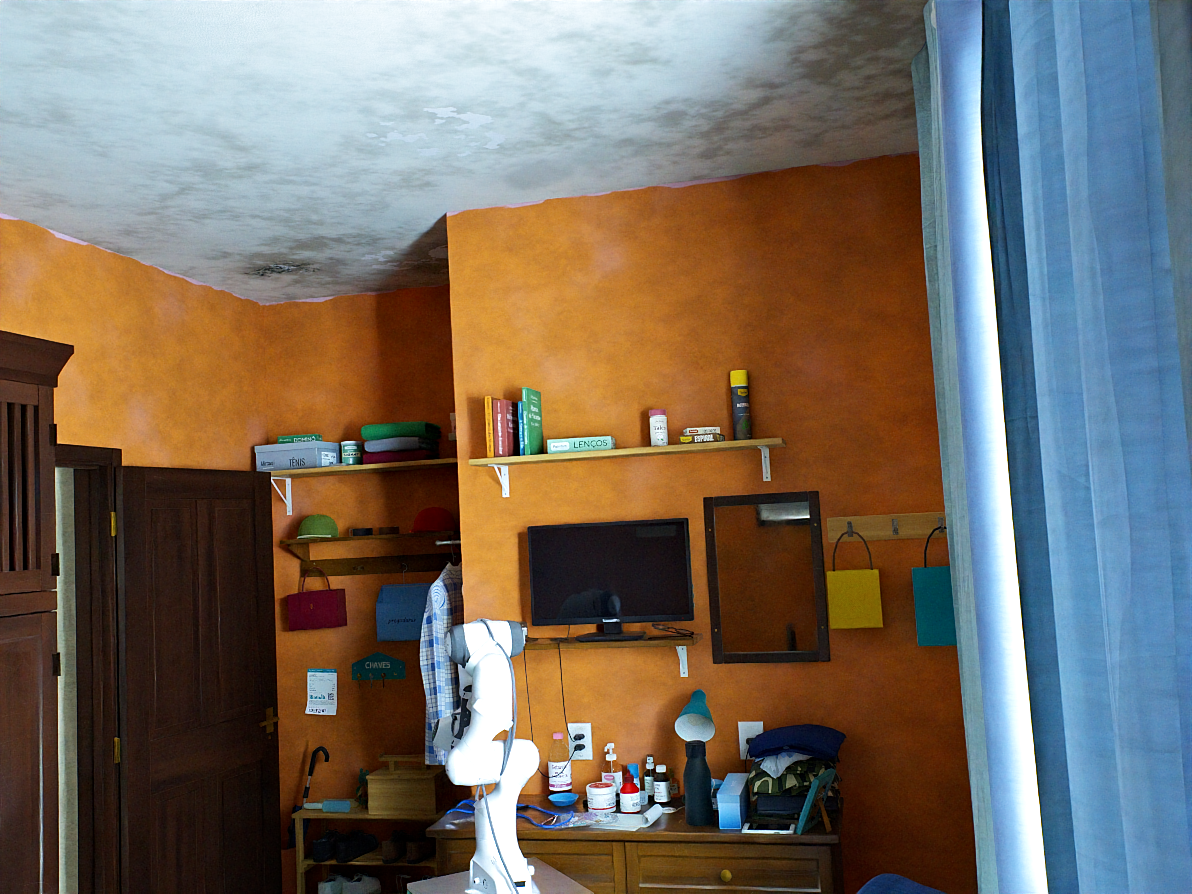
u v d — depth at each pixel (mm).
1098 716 1056
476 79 2800
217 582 4522
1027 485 1247
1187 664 803
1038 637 1240
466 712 3134
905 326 3515
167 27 2447
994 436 1843
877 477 3508
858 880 3452
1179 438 807
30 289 3792
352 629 5043
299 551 5028
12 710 2839
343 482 5097
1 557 2847
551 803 3556
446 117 3041
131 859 4000
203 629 4416
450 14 2447
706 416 3653
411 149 3276
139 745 4070
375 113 2988
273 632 4808
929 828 3411
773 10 2512
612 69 2782
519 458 3624
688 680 3617
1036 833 1782
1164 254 817
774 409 3600
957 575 2219
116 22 2415
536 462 3705
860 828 3460
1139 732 833
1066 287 1080
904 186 3541
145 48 2544
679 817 3306
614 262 3761
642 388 3712
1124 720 848
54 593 3005
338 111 2962
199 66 2649
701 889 3139
